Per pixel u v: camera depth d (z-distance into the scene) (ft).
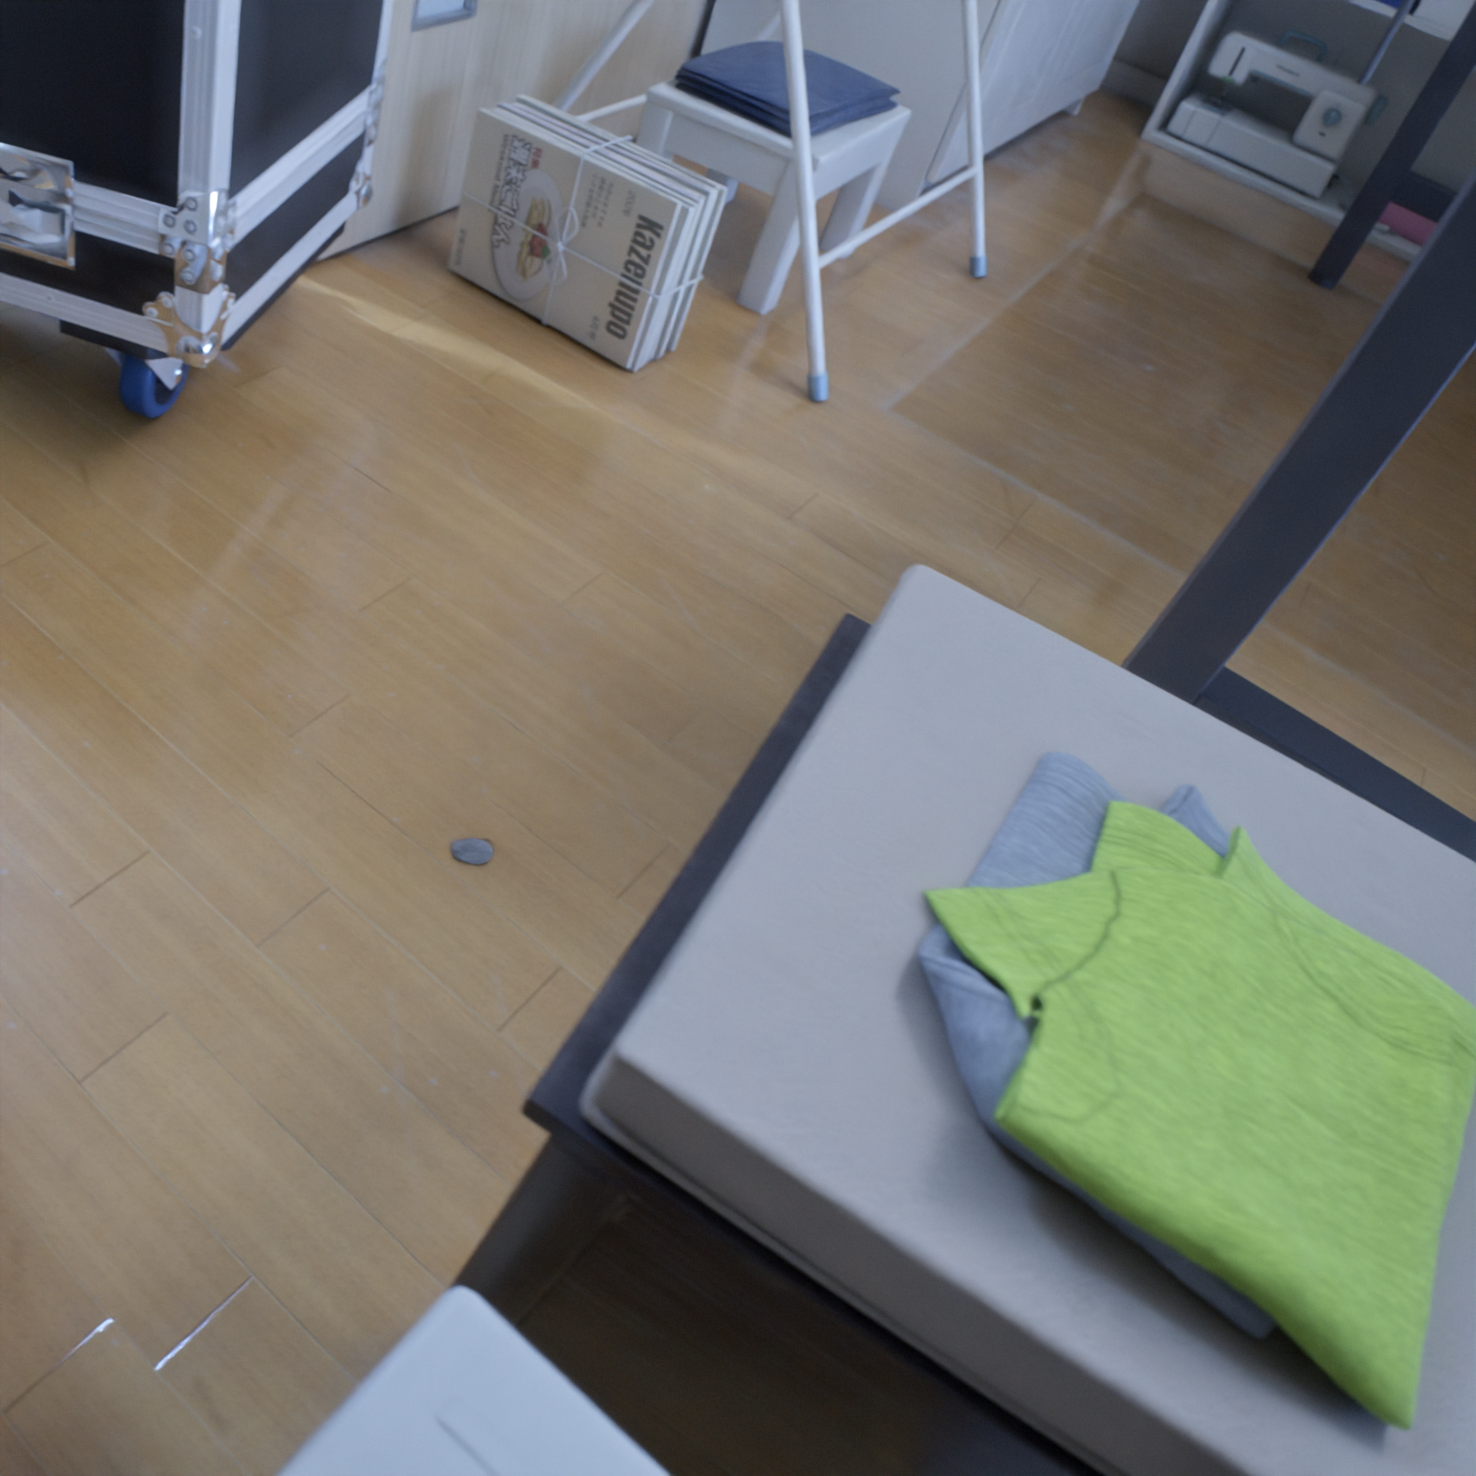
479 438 4.206
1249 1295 0.926
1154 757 1.466
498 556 3.765
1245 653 3.783
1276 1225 0.942
